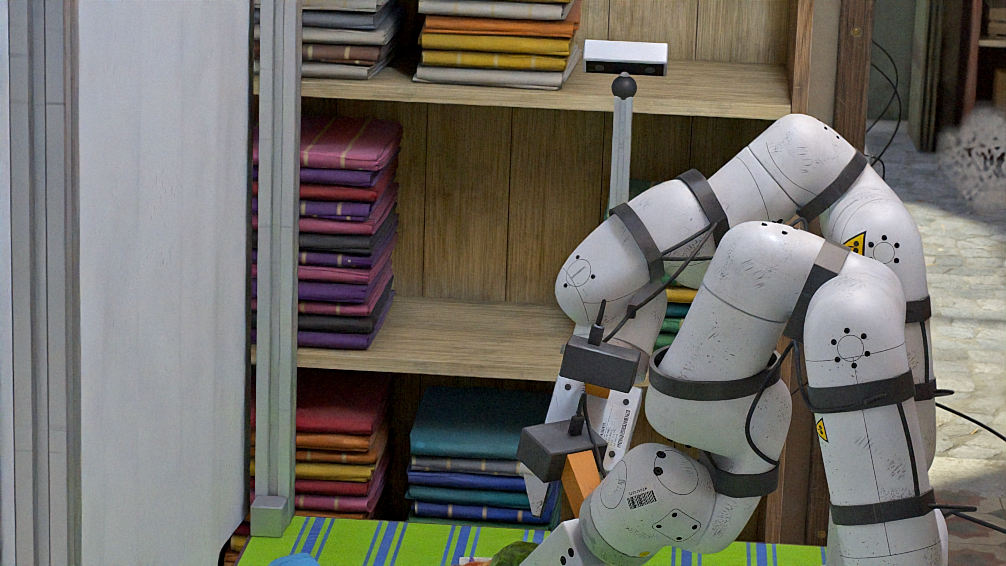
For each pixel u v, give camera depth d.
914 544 2.043
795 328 2.104
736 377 2.138
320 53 3.296
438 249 3.665
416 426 3.481
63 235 1.780
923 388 2.341
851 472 2.035
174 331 2.413
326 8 3.283
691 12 3.553
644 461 2.178
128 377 2.236
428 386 3.668
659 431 2.172
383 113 3.623
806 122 2.403
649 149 3.604
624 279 2.379
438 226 3.656
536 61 3.283
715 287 2.129
